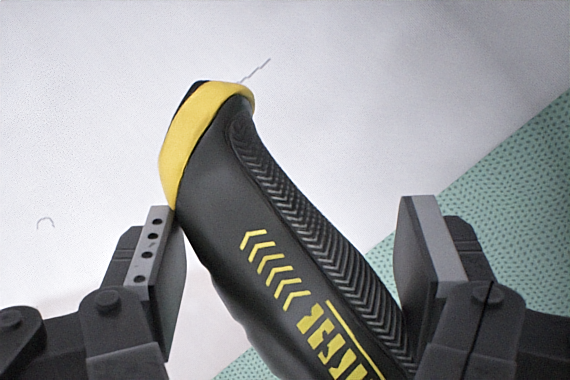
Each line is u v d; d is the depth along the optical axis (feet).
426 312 0.391
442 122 0.870
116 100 1.008
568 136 0.823
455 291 0.360
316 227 0.450
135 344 0.355
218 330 1.007
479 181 0.860
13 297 1.112
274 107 0.937
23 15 1.040
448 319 0.341
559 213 0.837
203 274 1.003
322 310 0.441
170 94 0.981
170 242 0.461
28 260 1.094
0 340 0.372
